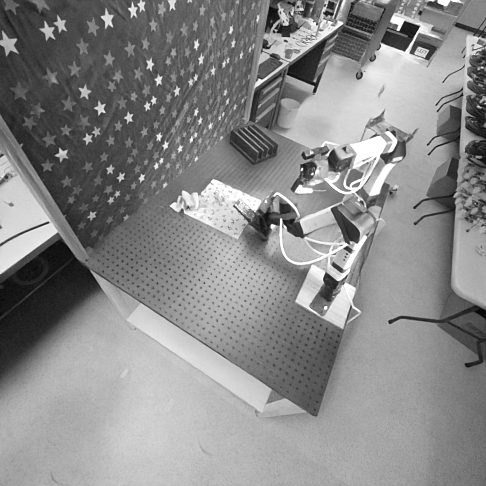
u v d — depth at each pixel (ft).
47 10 1.858
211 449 4.751
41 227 3.467
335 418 5.318
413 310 7.031
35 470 4.269
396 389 5.812
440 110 14.665
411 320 6.849
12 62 1.828
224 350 2.991
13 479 4.176
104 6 2.173
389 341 6.429
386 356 6.204
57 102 2.215
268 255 3.828
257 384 4.768
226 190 4.460
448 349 6.537
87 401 4.883
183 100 3.651
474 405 5.861
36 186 2.312
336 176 3.496
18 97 1.957
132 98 2.873
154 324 5.102
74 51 2.139
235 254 3.754
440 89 16.481
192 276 3.459
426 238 8.675
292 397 2.820
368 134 11.989
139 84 2.864
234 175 4.711
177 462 4.582
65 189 2.691
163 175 4.111
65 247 6.591
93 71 2.354
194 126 4.206
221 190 4.443
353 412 5.428
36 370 5.041
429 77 17.422
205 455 4.690
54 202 2.542
